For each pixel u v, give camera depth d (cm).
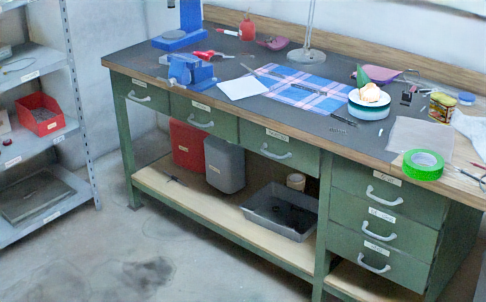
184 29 256.6
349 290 202.2
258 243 228.3
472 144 168.4
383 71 216.2
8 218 255.9
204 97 206.3
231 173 253.9
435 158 154.8
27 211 262.0
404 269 176.5
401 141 170.6
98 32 302.6
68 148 313.3
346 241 190.0
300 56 231.6
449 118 178.3
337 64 228.4
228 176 254.3
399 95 201.0
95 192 281.0
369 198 174.8
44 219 260.1
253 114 192.2
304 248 224.5
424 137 172.2
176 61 203.4
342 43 235.7
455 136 173.2
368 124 181.6
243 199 255.9
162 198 263.8
